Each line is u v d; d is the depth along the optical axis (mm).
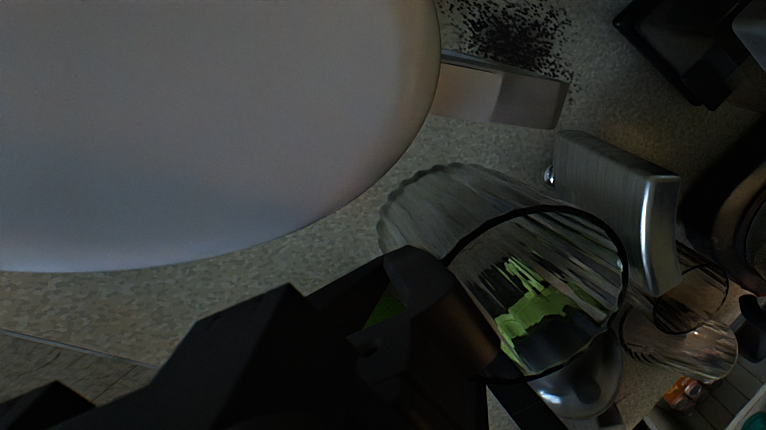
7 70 86
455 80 145
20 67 87
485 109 152
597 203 308
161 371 50
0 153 89
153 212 102
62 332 268
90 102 92
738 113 458
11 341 995
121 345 282
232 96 102
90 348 276
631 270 298
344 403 56
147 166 99
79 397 57
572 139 330
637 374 500
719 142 458
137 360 288
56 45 88
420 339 80
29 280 256
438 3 307
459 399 82
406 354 74
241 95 103
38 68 88
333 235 319
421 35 119
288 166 112
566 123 376
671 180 266
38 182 93
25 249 96
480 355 90
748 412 1478
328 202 120
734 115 457
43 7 86
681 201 457
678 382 1723
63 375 1051
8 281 252
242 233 112
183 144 101
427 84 125
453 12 313
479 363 89
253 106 104
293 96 108
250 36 101
